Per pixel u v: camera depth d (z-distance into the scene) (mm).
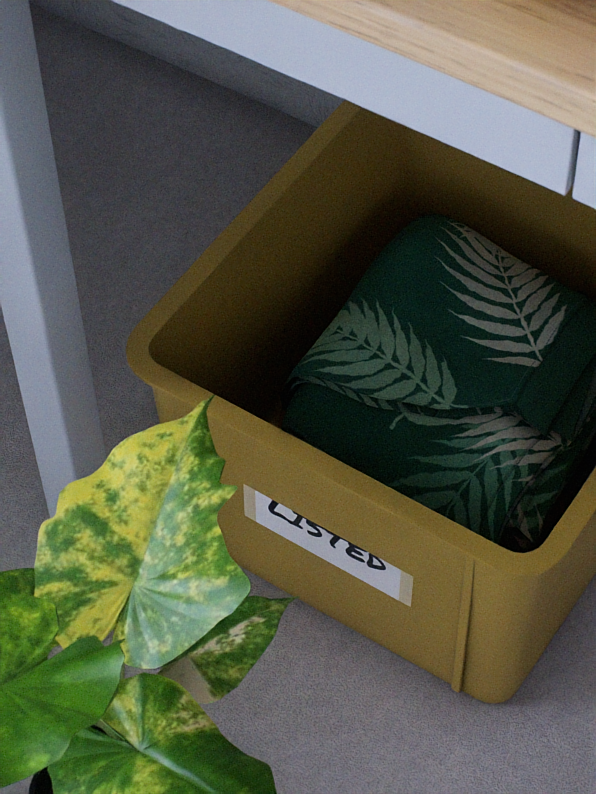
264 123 1813
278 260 1477
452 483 1389
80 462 1403
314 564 1419
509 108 860
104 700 952
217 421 1305
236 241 1401
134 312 1672
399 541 1309
